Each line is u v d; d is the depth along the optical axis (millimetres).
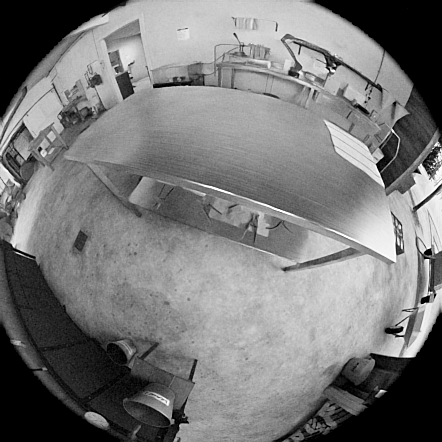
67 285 911
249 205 312
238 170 322
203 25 677
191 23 633
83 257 1048
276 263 1067
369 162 385
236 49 1041
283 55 918
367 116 783
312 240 1135
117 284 980
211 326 887
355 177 336
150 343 804
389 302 759
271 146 361
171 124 409
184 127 397
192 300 963
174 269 1051
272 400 535
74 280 945
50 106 1470
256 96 527
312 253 1089
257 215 983
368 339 637
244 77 1465
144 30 625
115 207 1262
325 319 851
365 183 330
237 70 1381
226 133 381
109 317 856
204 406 534
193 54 1217
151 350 673
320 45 491
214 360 770
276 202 290
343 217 278
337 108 908
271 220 969
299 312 903
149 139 379
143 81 3554
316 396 446
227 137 373
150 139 379
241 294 982
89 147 400
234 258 1087
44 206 1308
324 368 625
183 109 456
